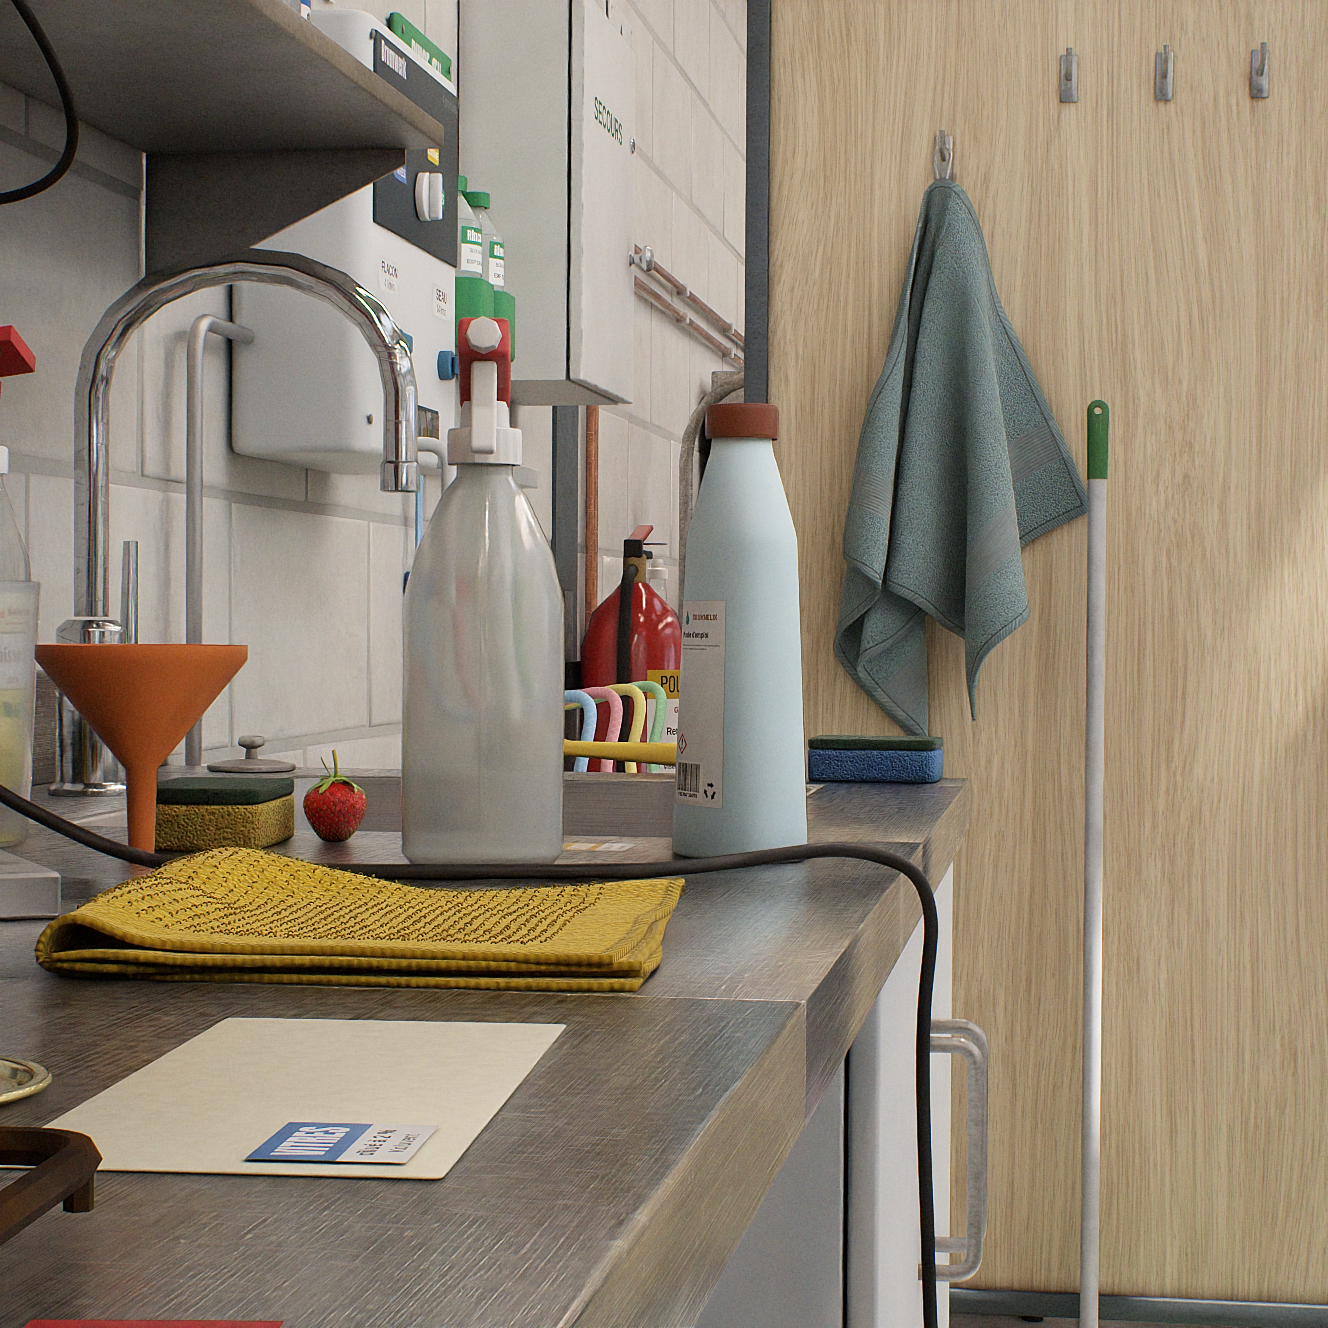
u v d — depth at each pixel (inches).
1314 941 132.04
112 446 79.26
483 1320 17.33
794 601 50.65
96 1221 20.10
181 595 85.37
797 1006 31.66
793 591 50.63
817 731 135.78
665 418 183.78
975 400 129.91
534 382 122.73
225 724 89.92
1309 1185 132.27
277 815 53.61
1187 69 132.30
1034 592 133.93
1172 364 132.66
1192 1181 133.18
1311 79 131.37
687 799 51.38
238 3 61.35
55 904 40.21
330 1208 20.60
